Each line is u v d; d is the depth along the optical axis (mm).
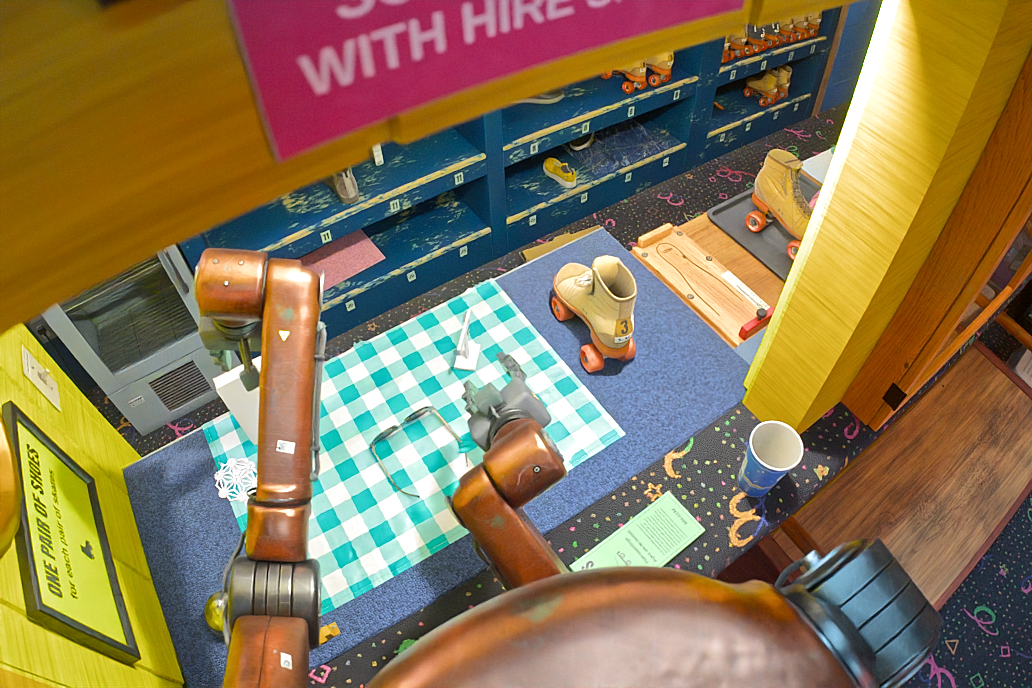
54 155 159
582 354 1230
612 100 2705
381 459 1126
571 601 366
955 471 1655
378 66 202
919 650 361
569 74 255
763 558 1598
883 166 683
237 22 165
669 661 334
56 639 589
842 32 3213
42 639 560
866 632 378
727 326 1474
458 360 1247
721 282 1562
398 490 1086
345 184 2242
